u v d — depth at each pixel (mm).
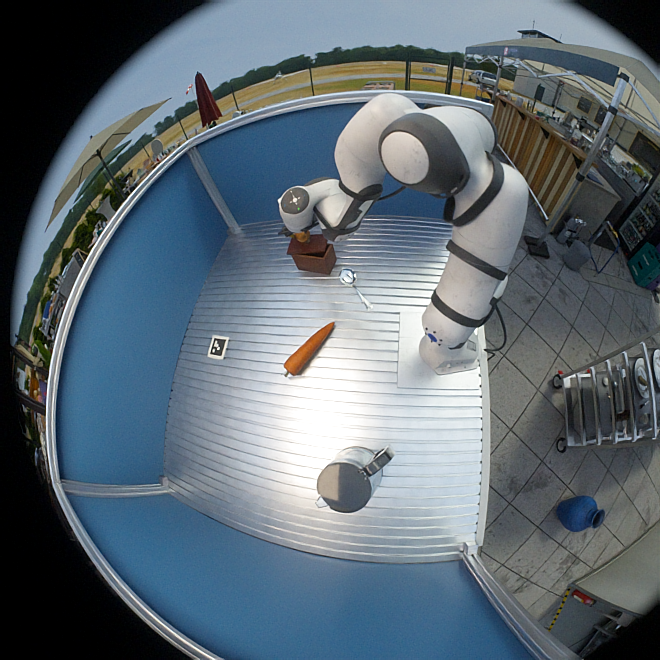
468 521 574
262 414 721
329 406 730
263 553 437
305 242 866
